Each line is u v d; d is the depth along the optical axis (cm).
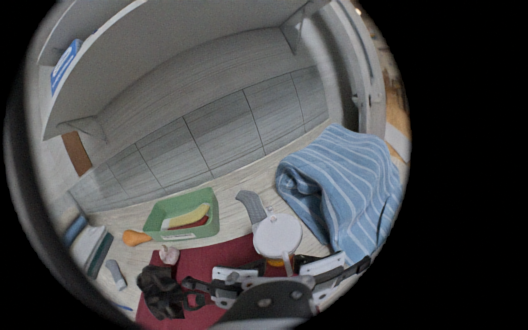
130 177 41.9
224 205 35.7
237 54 31.1
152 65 29.2
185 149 38.8
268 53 30.6
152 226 32.3
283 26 25.8
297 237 9.5
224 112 35.8
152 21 12.9
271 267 12.6
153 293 9.6
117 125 36.4
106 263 18.0
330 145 20.1
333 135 22.7
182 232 25.2
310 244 12.2
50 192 29.4
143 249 26.7
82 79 14.2
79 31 14.3
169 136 37.6
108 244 28.1
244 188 38.8
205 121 36.5
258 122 36.7
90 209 50.8
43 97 27.2
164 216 40.1
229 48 30.5
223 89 34.2
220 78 33.3
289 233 10.8
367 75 12.9
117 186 43.4
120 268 18.1
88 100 22.4
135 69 25.9
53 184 34.9
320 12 19.3
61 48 12.5
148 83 33.1
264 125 37.0
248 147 39.0
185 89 34.0
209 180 42.1
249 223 25.6
